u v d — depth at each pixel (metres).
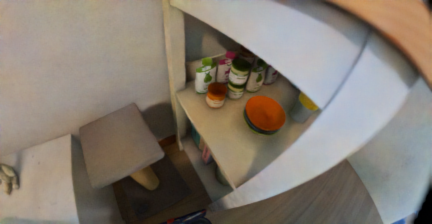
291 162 0.131
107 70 0.441
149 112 0.656
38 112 0.390
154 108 0.654
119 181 0.737
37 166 0.349
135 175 0.475
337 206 0.484
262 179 0.189
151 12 0.385
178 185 0.711
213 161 0.669
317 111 0.447
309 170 0.108
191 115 0.455
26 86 0.316
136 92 0.553
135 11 0.363
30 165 0.344
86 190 0.408
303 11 0.083
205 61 0.438
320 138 0.094
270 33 0.122
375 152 0.445
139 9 0.364
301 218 0.516
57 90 0.390
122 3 0.333
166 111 0.703
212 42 0.551
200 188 0.723
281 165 0.147
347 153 0.069
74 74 0.392
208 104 0.470
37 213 0.233
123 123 0.399
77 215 0.272
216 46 0.572
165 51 0.493
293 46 0.104
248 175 0.321
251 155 0.358
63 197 0.299
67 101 0.433
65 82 0.390
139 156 0.333
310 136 0.105
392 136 0.316
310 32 0.085
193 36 0.499
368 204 0.364
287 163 0.137
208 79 0.488
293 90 0.529
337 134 0.078
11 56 0.239
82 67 0.392
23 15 0.205
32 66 0.298
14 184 0.247
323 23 0.072
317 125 0.096
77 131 0.535
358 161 0.586
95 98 0.484
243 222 0.572
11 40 0.216
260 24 0.128
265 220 0.560
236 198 0.298
